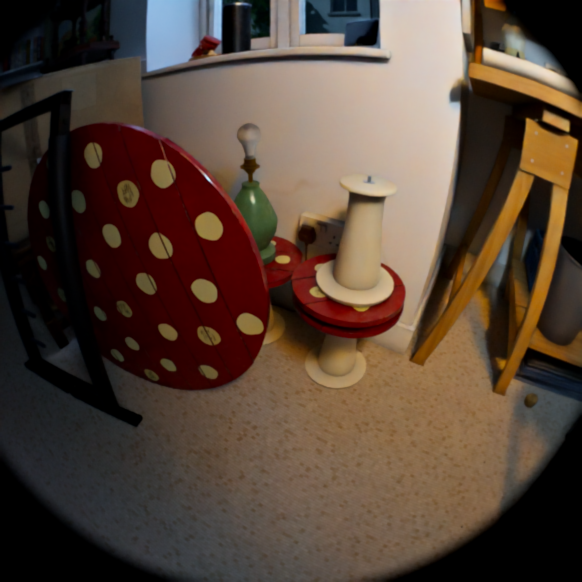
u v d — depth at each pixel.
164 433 0.701
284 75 0.765
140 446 0.653
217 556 0.409
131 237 0.588
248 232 0.532
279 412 0.782
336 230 0.868
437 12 0.447
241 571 0.377
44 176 0.573
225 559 0.404
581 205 0.805
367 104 0.681
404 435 0.689
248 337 0.639
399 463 0.617
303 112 0.793
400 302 0.682
